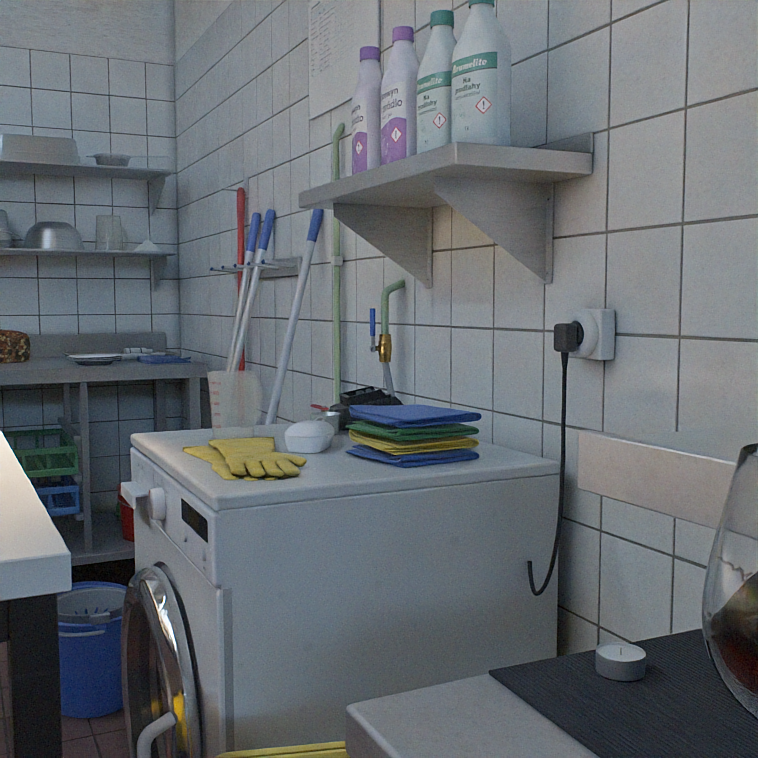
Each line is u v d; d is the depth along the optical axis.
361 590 1.226
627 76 1.235
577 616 1.388
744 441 0.610
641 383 1.235
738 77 1.062
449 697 0.659
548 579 1.292
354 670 1.231
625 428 1.268
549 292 1.418
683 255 1.154
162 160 3.701
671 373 1.182
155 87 3.665
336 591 1.209
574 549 1.386
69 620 2.283
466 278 1.646
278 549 1.167
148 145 3.671
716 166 1.098
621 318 1.266
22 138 3.213
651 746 0.578
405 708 0.641
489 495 1.307
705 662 0.712
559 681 0.677
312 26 2.263
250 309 2.589
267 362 2.729
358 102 1.653
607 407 1.302
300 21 2.361
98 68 3.562
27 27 3.442
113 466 3.711
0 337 3.130
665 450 0.560
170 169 3.718
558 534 1.284
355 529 1.214
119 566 3.645
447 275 1.709
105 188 3.610
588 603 1.360
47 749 0.703
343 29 2.088
